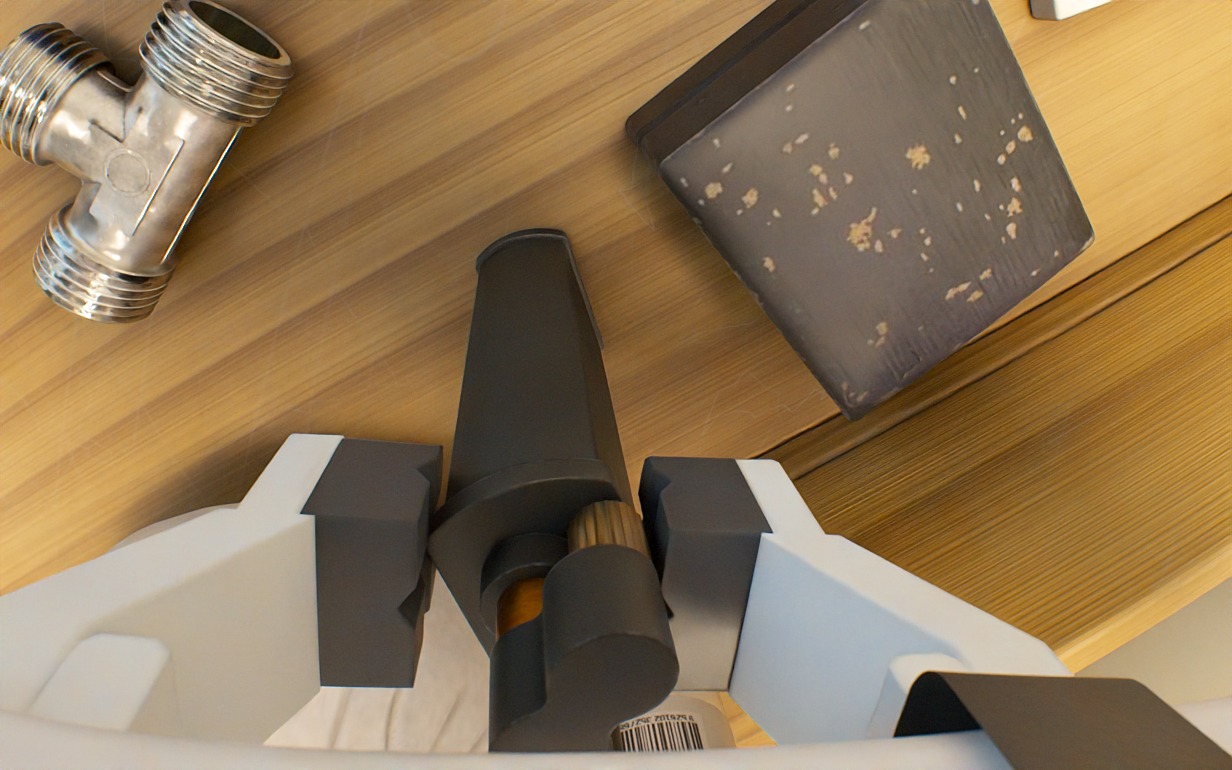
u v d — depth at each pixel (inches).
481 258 5.29
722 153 3.92
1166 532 4.32
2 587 5.64
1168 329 5.66
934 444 5.83
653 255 5.71
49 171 4.55
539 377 3.41
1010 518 4.95
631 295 5.81
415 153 5.06
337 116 4.85
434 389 5.78
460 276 5.46
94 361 5.11
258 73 4.04
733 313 6.06
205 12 4.21
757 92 3.86
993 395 5.98
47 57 3.76
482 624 2.83
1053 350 6.08
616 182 5.43
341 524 2.26
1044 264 4.63
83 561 5.72
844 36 3.82
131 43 4.39
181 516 4.71
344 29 4.65
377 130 4.94
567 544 2.72
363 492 2.41
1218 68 6.11
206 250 5.00
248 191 4.91
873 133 4.02
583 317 4.84
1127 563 4.28
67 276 4.09
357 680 2.42
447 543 2.64
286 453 2.55
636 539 2.53
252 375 5.42
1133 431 5.05
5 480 5.30
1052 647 4.09
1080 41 5.74
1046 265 4.64
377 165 5.03
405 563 2.34
